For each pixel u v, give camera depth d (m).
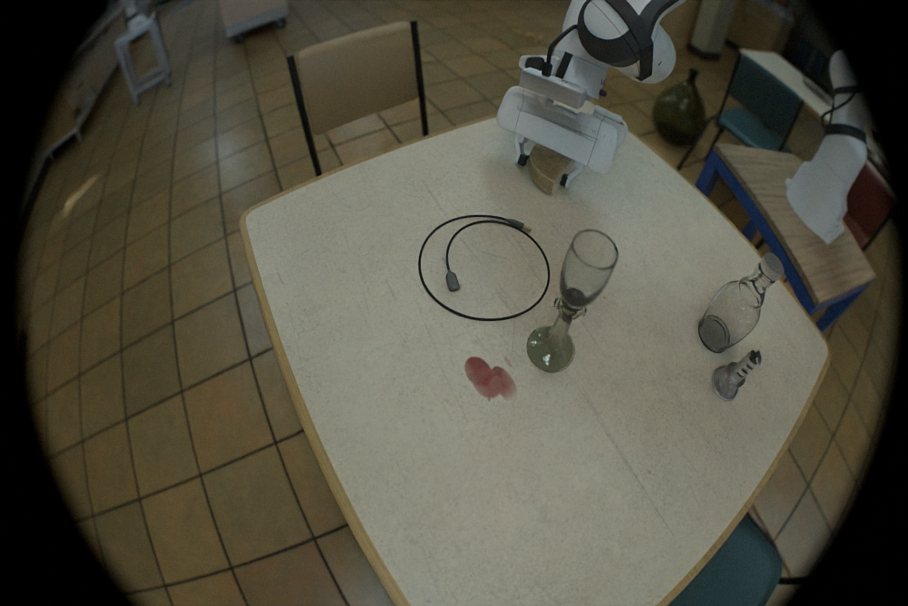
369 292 0.498
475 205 0.589
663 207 0.613
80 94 2.027
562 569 0.322
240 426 1.096
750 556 0.523
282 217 0.567
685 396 0.428
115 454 0.955
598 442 0.400
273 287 0.496
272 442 1.081
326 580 0.863
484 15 3.118
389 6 3.269
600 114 0.543
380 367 0.443
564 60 0.502
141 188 1.739
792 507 0.920
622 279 0.524
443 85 2.245
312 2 3.546
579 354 0.460
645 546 0.330
